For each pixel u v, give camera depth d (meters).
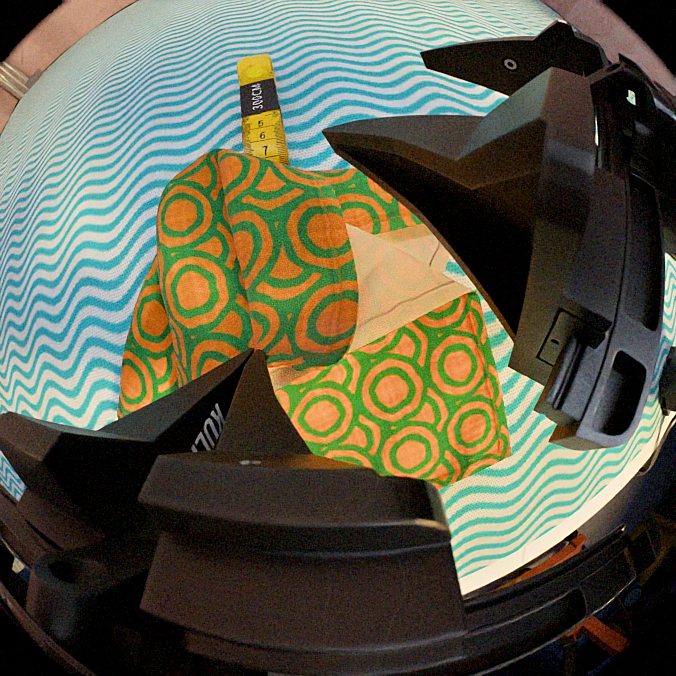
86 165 0.146
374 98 0.147
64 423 0.147
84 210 0.146
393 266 0.123
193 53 0.145
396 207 0.130
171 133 0.146
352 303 0.100
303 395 0.132
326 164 0.147
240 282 0.122
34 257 0.146
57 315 0.147
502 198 0.053
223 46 0.145
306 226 0.109
